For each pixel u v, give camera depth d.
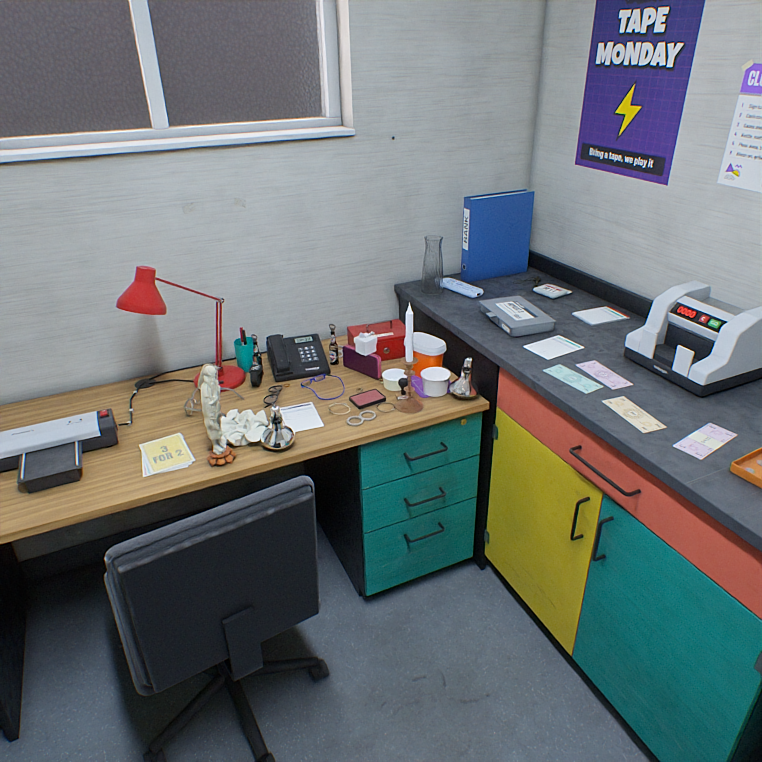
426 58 2.051
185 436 1.761
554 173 2.295
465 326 1.990
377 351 2.133
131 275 1.949
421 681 1.865
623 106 1.939
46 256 1.824
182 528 1.183
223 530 1.204
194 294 2.060
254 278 2.125
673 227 1.868
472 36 2.085
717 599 1.271
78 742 1.721
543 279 2.374
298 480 1.302
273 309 2.204
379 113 2.063
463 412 1.867
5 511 1.486
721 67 1.623
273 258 2.123
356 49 1.945
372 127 2.074
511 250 2.385
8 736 1.714
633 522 1.453
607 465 1.493
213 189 1.943
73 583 2.240
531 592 1.957
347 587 2.197
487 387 1.929
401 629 2.034
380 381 2.024
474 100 2.188
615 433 1.428
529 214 2.348
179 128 1.920
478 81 2.164
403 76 2.044
